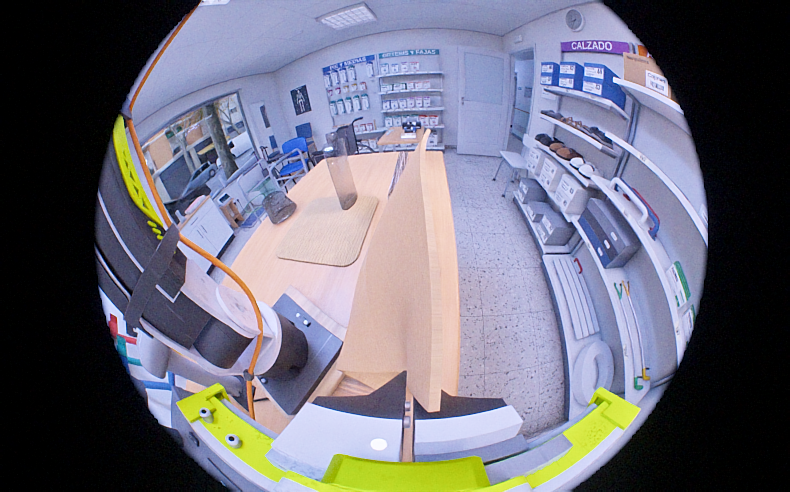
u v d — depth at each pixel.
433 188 0.476
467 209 1.836
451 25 1.373
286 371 0.137
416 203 0.097
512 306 1.048
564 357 0.655
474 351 0.886
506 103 2.135
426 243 0.075
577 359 0.529
